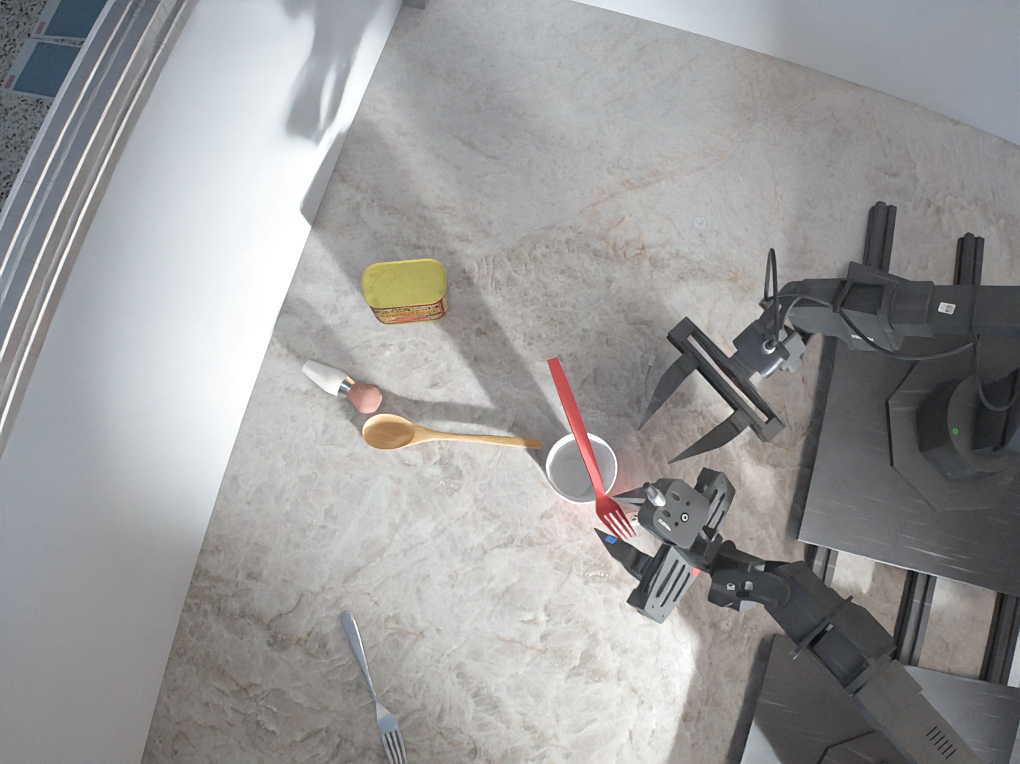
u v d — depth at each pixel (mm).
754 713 887
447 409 994
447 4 1121
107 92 472
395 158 1066
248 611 938
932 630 942
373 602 944
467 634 938
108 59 486
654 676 929
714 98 1093
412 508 968
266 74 768
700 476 742
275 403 993
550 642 937
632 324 1021
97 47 479
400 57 1100
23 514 556
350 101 1042
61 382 570
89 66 476
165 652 910
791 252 1045
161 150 620
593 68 1100
